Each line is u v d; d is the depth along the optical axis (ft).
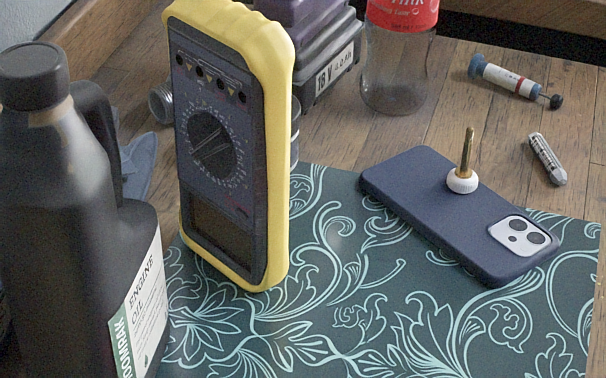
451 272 2.182
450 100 2.721
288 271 2.187
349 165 2.491
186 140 2.021
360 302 2.112
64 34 2.584
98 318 1.616
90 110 1.638
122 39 2.951
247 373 1.962
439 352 2.000
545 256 2.185
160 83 2.790
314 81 2.608
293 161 2.441
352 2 3.256
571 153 2.534
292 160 2.434
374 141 2.570
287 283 2.158
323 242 2.260
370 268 2.193
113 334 1.667
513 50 2.940
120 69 2.853
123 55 2.913
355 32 2.751
